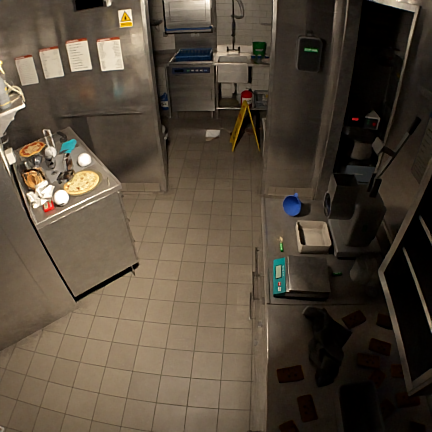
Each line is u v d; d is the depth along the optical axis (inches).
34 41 90.67
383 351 43.38
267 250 60.92
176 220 120.06
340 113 96.05
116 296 95.39
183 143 162.98
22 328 80.99
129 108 108.48
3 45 91.13
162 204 127.22
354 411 37.15
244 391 72.79
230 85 191.75
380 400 37.84
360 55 119.36
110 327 87.30
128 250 93.46
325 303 51.58
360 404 37.79
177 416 68.35
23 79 100.82
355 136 132.22
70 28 87.92
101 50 93.51
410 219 32.18
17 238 66.63
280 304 52.19
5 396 69.04
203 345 82.98
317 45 82.87
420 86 43.01
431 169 27.57
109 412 68.58
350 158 125.11
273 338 47.47
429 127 40.38
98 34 89.63
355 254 57.04
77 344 82.84
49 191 76.49
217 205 125.68
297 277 53.16
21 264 70.80
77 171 83.43
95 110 109.65
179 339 84.50
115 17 85.58
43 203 72.78
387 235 57.34
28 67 97.48
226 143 161.58
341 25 79.97
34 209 72.78
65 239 76.59
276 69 94.29
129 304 93.22
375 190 50.85
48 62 96.36
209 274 101.02
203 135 168.75
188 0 135.55
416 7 40.53
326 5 77.35
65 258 79.67
